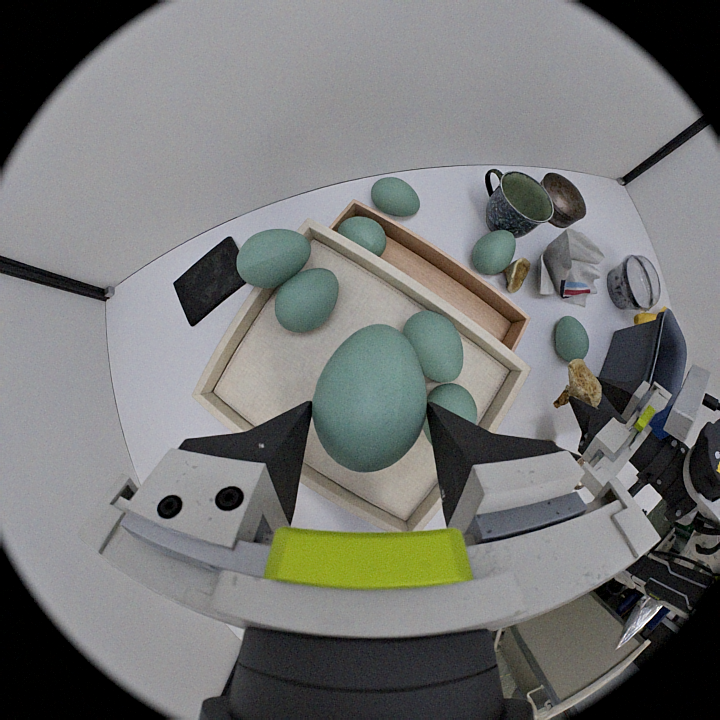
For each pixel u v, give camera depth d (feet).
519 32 0.278
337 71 0.511
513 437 0.263
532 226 0.943
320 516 1.128
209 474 0.192
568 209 1.024
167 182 0.715
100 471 0.839
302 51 0.393
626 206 1.230
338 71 0.512
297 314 0.746
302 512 1.128
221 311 1.161
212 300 1.106
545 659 1.624
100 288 1.063
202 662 0.610
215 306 1.150
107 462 0.918
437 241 1.184
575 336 0.995
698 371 0.323
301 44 0.364
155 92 0.305
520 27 0.252
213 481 0.185
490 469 0.206
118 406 1.132
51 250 0.527
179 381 1.145
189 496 0.164
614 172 1.140
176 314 1.158
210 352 1.153
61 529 0.406
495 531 0.173
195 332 1.155
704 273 0.735
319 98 0.621
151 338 1.151
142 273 1.165
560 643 1.821
